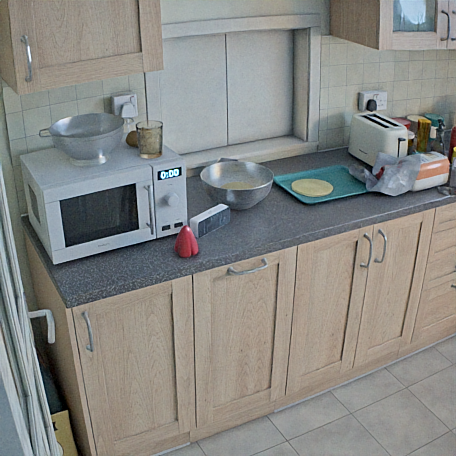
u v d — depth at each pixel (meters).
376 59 2.591
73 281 1.910
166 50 2.318
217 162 2.464
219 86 2.486
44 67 1.766
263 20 2.287
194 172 2.530
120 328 2.028
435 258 2.523
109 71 1.847
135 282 1.906
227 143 2.646
